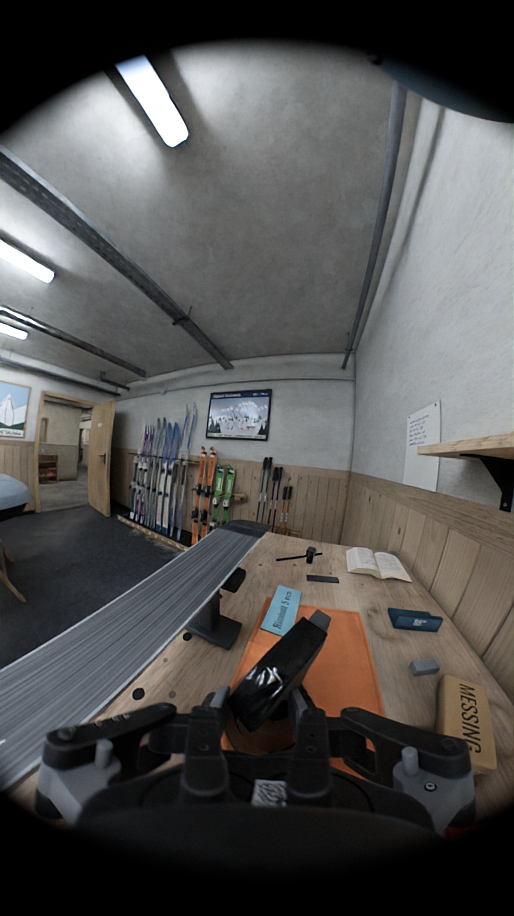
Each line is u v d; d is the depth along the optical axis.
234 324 1.326
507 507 0.173
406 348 0.566
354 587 0.391
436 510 0.386
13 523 1.114
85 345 1.189
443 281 0.269
